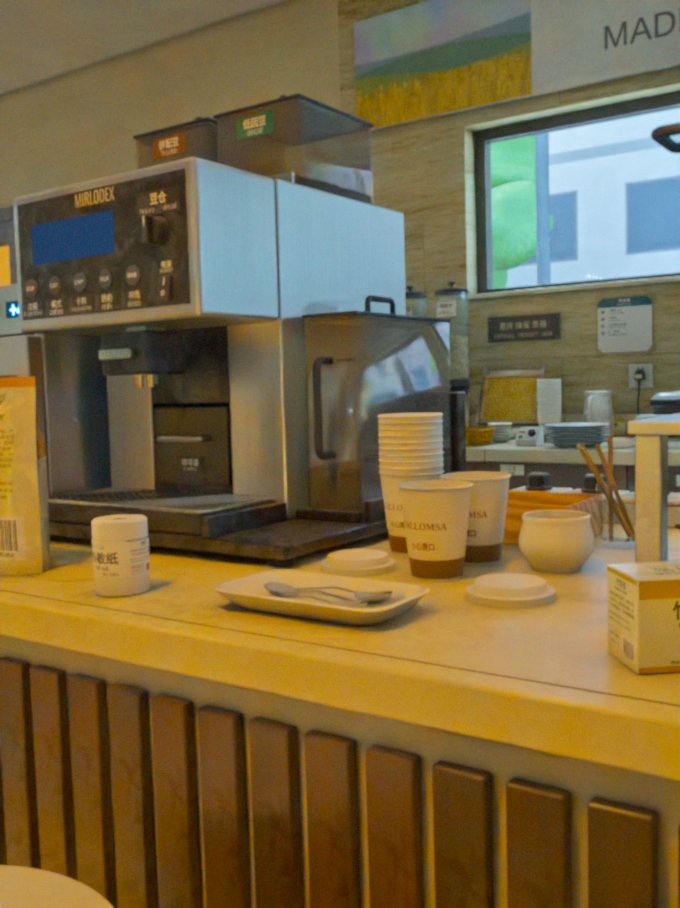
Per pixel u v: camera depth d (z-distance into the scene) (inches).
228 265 45.44
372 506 48.11
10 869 31.91
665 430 36.42
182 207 43.85
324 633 31.25
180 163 43.81
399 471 44.13
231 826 31.60
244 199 46.36
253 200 46.94
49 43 177.80
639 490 37.43
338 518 48.69
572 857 25.06
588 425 109.00
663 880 23.66
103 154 190.52
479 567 41.60
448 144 145.49
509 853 25.54
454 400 57.17
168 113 179.24
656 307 129.07
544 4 133.66
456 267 146.33
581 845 24.89
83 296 48.31
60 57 185.44
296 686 29.16
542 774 25.39
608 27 128.68
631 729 23.05
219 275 44.91
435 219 147.81
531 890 25.24
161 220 44.25
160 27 171.63
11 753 38.63
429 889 27.80
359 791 29.03
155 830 34.66
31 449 42.47
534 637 30.04
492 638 30.06
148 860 34.38
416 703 26.64
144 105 182.77
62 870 37.24
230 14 166.61
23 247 50.88
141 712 33.97
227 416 51.69
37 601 37.25
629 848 23.55
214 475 52.52
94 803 35.74
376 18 149.79
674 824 23.39
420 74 146.01
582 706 23.77
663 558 37.35
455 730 25.97
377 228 56.83
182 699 33.07
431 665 27.38
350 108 155.37
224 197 45.11
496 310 142.97
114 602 36.71
